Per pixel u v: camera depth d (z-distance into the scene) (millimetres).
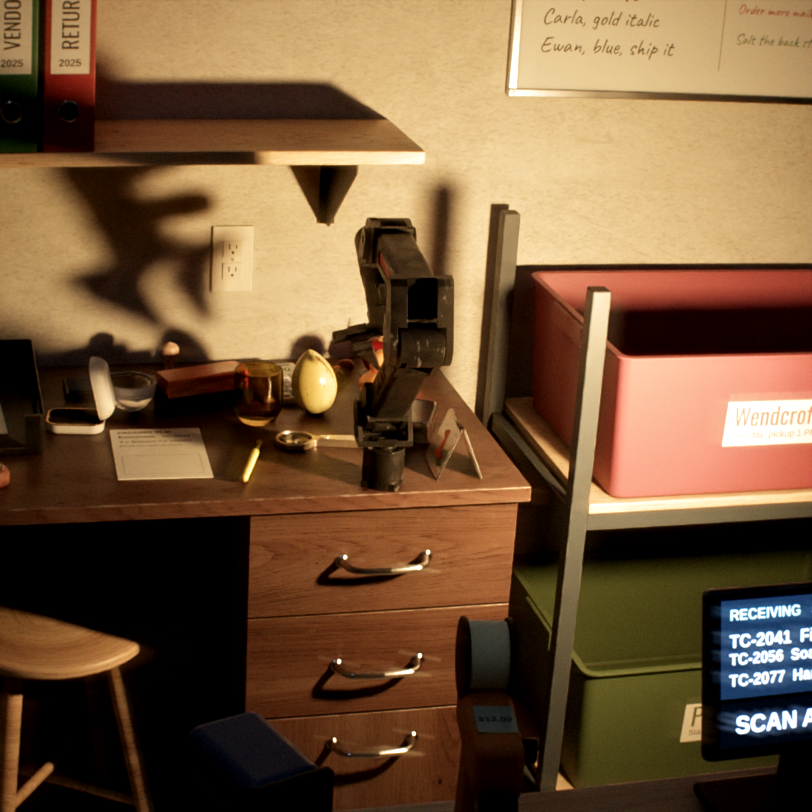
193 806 3099
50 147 2608
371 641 2673
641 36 3021
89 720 2953
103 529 2932
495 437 3176
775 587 1507
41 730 3205
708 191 3173
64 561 2935
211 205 2950
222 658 2848
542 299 3037
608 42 3010
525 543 3338
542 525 3333
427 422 2745
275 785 1281
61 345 2970
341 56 2915
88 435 2698
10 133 2586
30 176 2853
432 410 2793
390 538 2618
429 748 2770
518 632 3235
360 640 2667
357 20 2900
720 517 2835
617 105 3070
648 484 2787
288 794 1286
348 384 2979
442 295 2311
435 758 2780
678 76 3065
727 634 1494
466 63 2974
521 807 1559
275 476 2598
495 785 1348
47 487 2507
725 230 3210
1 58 2542
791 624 1509
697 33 3045
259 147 2713
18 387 2858
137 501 2483
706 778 1620
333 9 2883
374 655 2683
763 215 3219
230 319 3031
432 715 2749
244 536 2593
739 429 2788
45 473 2552
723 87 3094
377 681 2701
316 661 2661
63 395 2848
